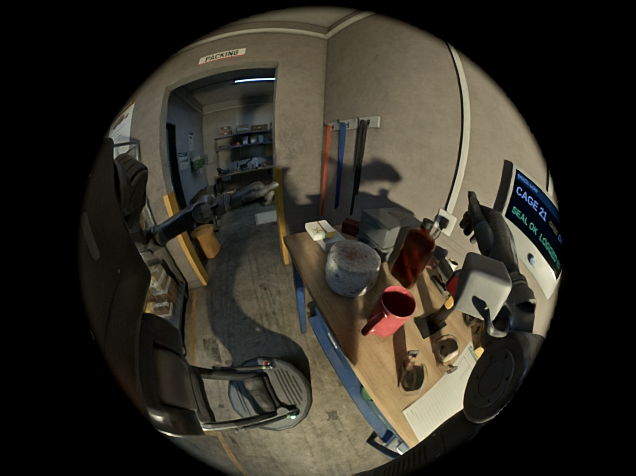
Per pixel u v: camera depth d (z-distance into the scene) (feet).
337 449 1.058
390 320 0.804
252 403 1.421
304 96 2.619
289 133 3.207
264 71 3.637
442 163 1.266
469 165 0.929
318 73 2.177
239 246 6.671
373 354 0.845
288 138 3.287
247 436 1.114
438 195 1.494
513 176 0.375
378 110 1.737
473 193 0.405
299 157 3.750
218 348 2.954
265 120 8.964
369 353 0.854
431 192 1.580
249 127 8.793
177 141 3.756
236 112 7.410
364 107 1.949
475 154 0.786
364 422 1.675
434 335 0.887
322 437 1.393
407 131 1.507
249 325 3.726
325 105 2.907
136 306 0.248
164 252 3.171
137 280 0.302
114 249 0.167
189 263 3.880
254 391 1.585
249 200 1.231
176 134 3.436
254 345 3.267
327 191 4.225
